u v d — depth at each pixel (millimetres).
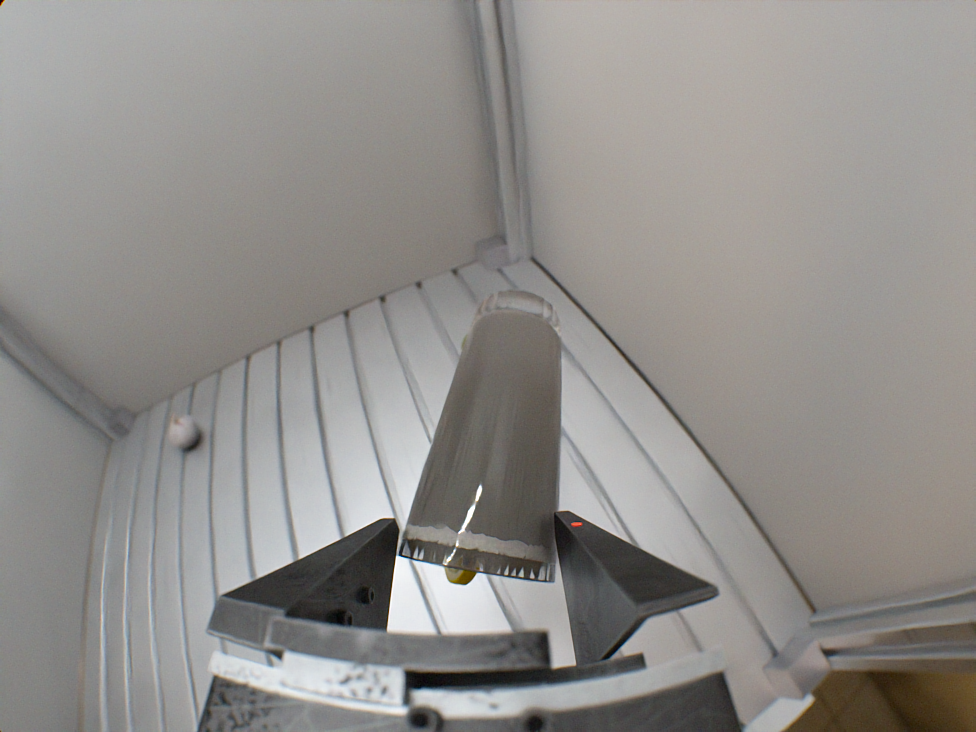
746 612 230
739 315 234
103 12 124
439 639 51
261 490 355
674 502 314
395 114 367
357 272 502
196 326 428
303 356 486
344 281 503
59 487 279
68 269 261
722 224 215
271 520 331
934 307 90
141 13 146
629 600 60
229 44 220
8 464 203
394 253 507
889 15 51
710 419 309
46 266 238
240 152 313
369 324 510
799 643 176
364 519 328
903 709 322
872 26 60
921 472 109
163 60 193
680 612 238
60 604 202
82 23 118
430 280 558
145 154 248
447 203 486
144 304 361
